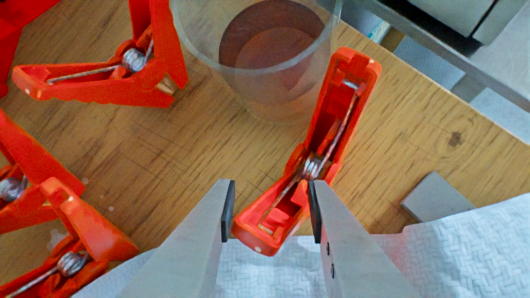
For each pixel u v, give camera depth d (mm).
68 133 269
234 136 252
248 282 227
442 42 395
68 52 281
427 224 173
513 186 222
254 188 243
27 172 206
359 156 238
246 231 144
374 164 236
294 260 229
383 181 233
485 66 385
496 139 228
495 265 170
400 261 188
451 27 379
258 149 248
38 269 199
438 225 172
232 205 158
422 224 175
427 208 217
